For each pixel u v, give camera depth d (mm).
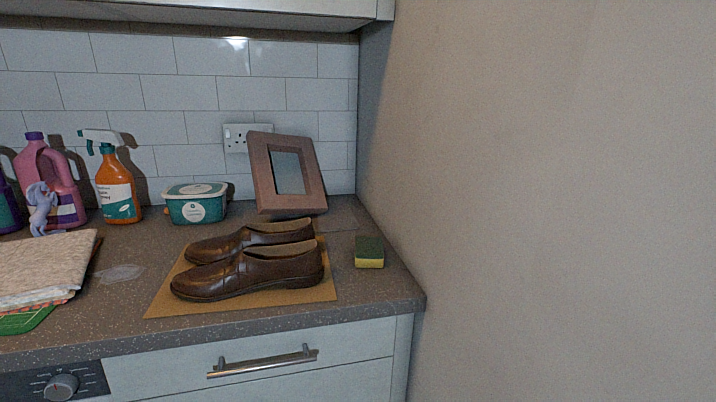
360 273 735
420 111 646
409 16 670
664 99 245
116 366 605
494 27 422
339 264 767
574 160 321
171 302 624
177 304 619
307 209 965
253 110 1042
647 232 261
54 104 919
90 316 588
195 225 937
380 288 685
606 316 299
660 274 254
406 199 743
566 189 332
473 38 466
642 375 272
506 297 430
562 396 352
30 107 909
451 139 540
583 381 326
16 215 872
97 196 1025
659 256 254
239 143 1042
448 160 553
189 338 575
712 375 227
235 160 1083
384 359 755
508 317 429
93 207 1030
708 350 228
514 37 389
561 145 334
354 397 775
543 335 373
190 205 917
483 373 491
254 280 651
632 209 271
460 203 525
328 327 687
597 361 310
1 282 617
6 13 811
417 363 738
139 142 1000
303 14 717
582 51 306
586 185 310
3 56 859
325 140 1128
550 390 368
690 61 228
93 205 1031
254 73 1007
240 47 975
